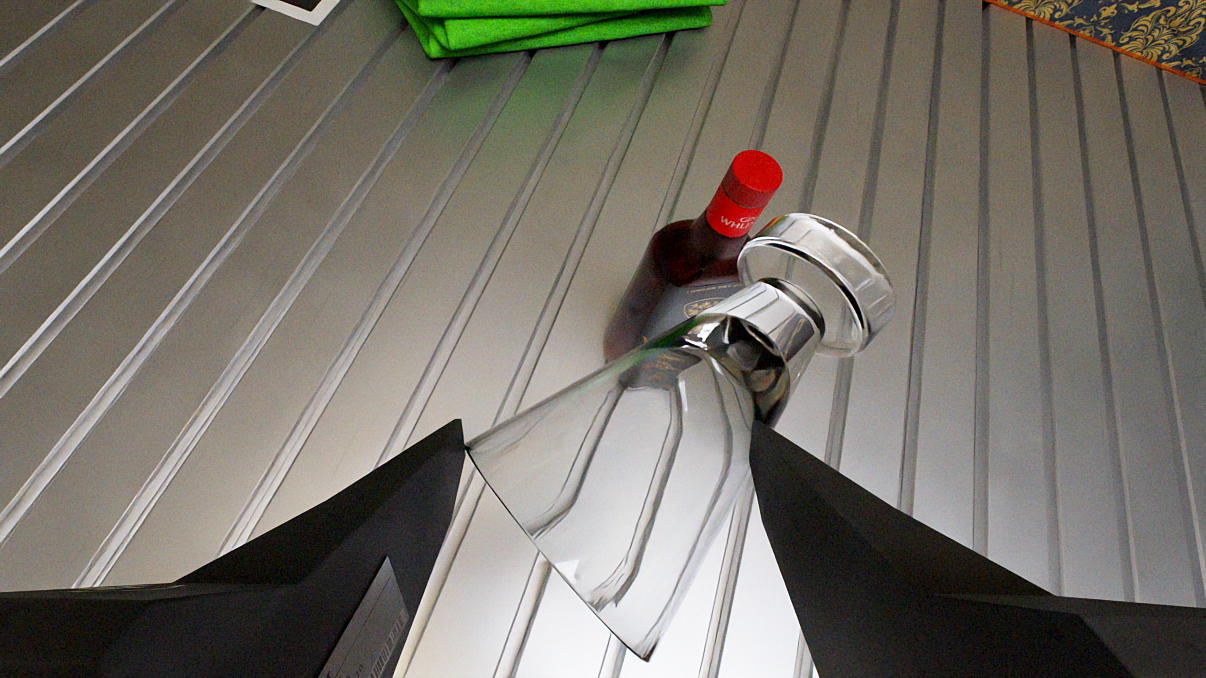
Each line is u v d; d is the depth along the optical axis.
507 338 0.353
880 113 0.511
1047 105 0.545
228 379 0.321
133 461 0.290
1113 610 0.051
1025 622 0.053
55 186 0.346
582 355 0.356
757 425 0.120
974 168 0.490
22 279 0.320
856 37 0.542
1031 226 0.471
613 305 0.375
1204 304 0.474
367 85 0.419
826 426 0.363
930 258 0.438
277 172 0.376
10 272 0.320
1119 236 0.484
